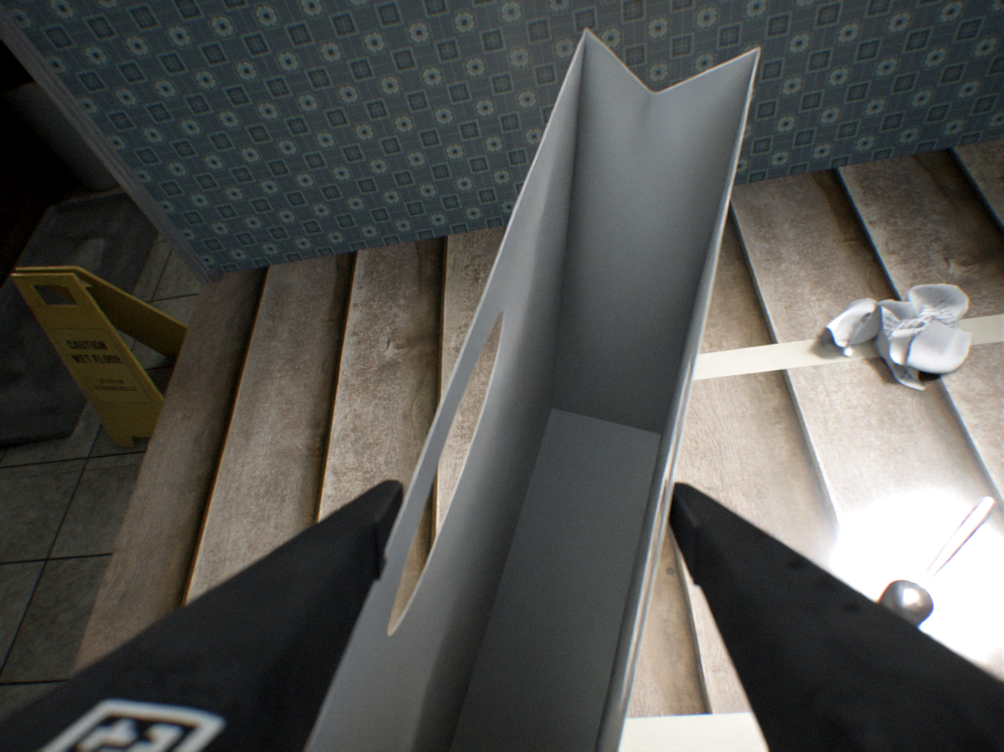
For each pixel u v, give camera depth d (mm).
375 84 900
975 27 851
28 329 2490
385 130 956
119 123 943
